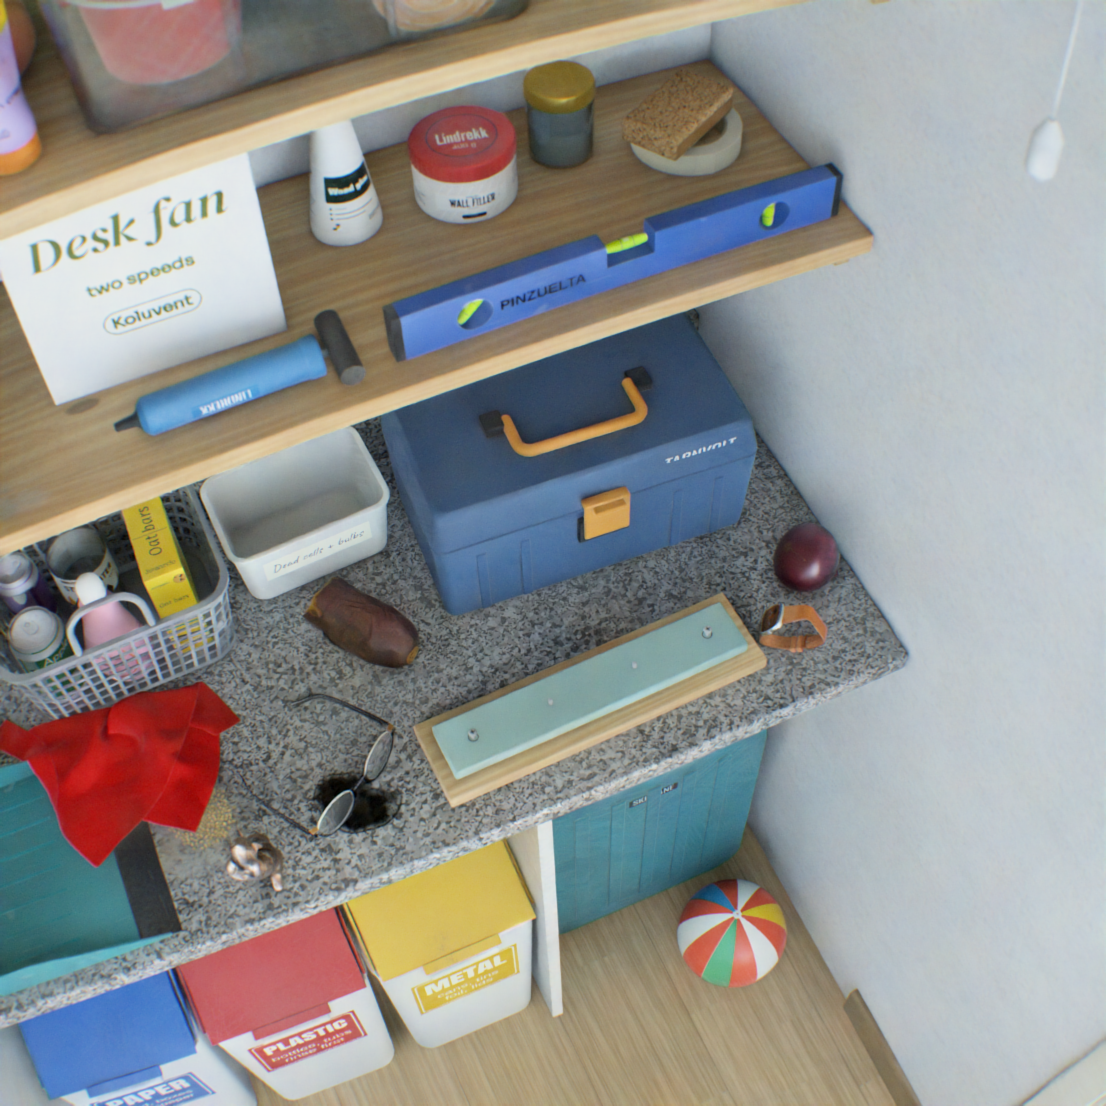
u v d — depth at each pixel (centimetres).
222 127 88.5
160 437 113.7
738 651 148.8
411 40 93.3
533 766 143.5
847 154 123.8
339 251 125.8
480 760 141.9
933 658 145.8
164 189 103.1
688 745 145.7
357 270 124.2
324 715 149.4
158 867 139.5
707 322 172.5
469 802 143.0
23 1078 174.0
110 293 109.2
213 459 112.3
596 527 148.0
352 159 120.0
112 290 109.0
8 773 143.6
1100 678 114.7
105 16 85.5
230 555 149.8
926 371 125.7
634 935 223.9
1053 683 123.0
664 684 146.7
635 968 220.6
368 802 143.3
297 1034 180.3
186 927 135.7
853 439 145.8
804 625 153.6
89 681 144.6
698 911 210.1
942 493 131.4
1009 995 154.0
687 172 130.0
